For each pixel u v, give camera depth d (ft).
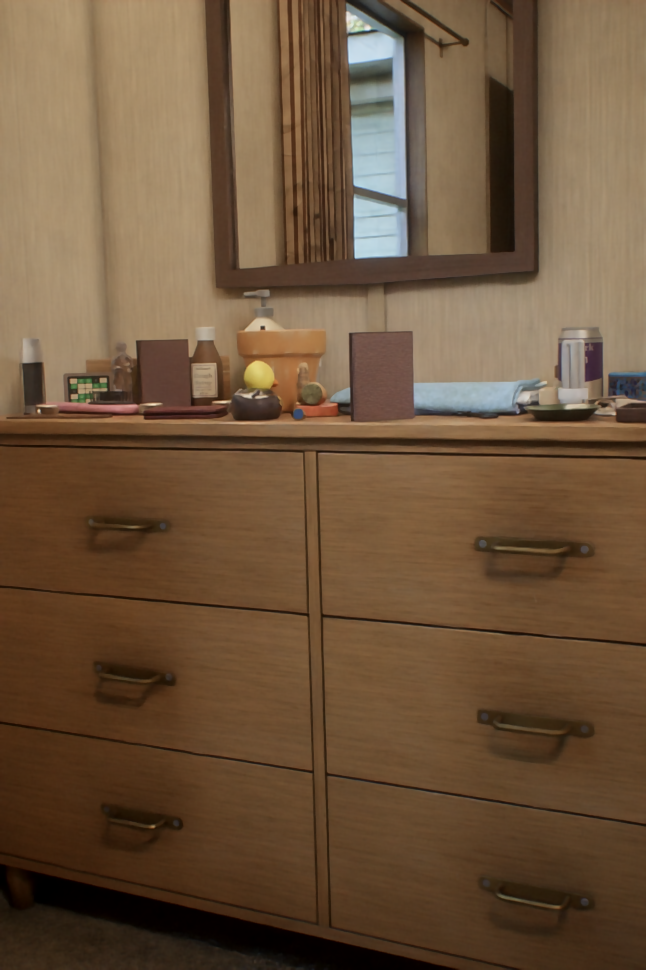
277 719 5.364
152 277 7.235
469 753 4.947
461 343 6.377
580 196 5.990
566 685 4.716
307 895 5.407
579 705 4.701
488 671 4.862
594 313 6.030
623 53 5.809
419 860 5.118
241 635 5.397
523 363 6.233
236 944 5.916
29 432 5.773
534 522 4.694
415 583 4.965
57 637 5.902
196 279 7.093
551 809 4.809
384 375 5.060
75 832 6.007
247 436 5.211
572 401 4.997
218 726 5.518
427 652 4.978
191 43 6.910
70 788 5.986
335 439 5.054
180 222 7.095
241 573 5.356
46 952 5.890
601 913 4.767
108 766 5.853
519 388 5.207
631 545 4.528
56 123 6.923
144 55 7.067
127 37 7.106
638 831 4.654
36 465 5.828
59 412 6.381
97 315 7.338
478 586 4.836
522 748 4.835
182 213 7.081
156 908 6.319
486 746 4.908
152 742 5.709
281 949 5.855
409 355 5.112
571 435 4.542
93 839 5.957
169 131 7.052
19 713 6.082
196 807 5.635
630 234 5.900
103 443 5.622
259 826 5.482
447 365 6.429
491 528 4.780
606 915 4.758
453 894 5.063
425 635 4.973
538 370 6.201
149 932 6.062
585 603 4.639
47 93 6.841
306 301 6.773
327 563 5.146
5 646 6.069
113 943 5.960
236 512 5.328
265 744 5.410
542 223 6.096
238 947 5.886
